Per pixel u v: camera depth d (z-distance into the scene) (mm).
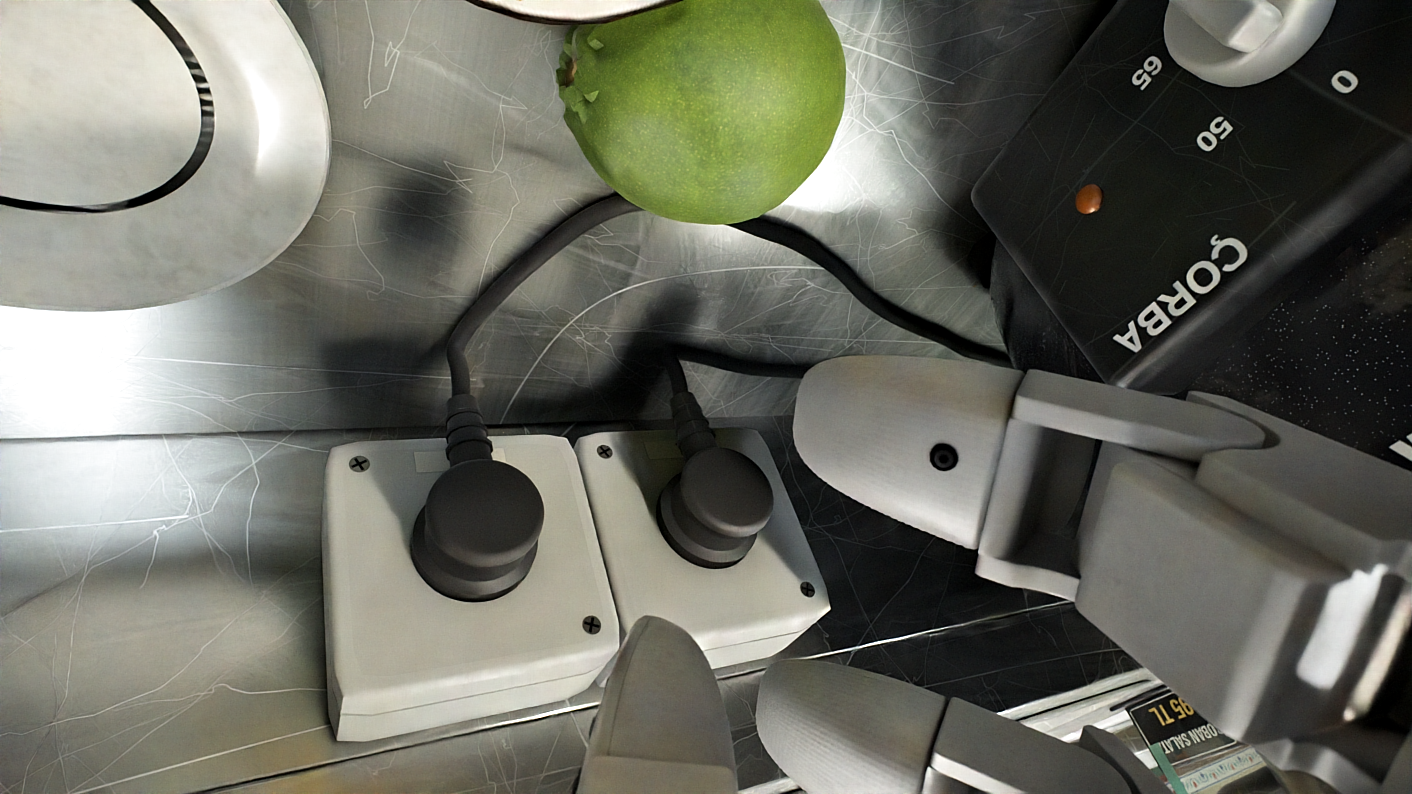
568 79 176
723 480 267
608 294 283
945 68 246
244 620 245
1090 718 610
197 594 244
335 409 287
